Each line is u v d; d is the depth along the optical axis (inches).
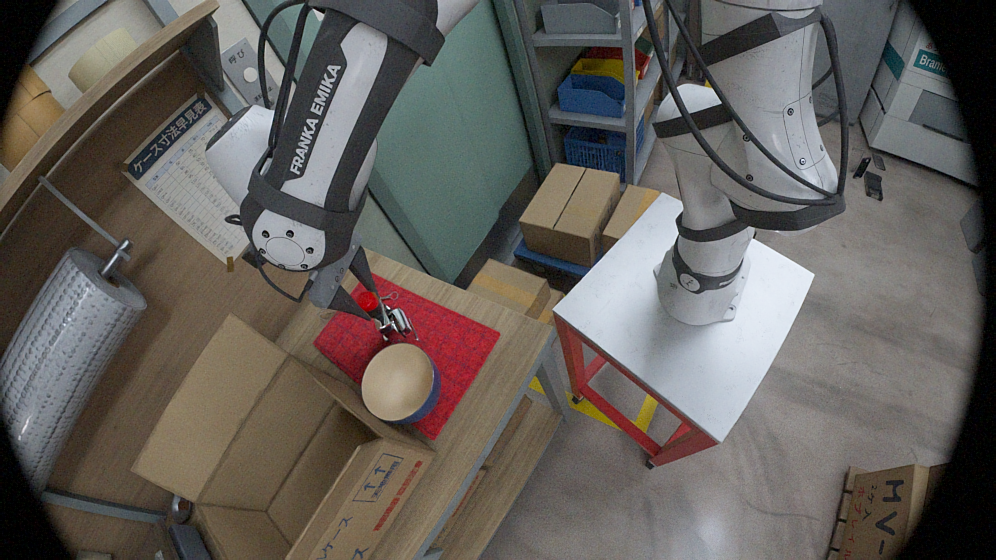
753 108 9.58
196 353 23.33
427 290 28.01
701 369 20.33
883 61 44.41
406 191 41.40
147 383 19.90
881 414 30.03
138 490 19.31
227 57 19.15
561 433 46.50
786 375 39.55
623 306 24.85
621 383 48.01
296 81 24.36
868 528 20.12
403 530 17.58
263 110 11.18
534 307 47.23
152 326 19.77
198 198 20.76
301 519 19.10
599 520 37.91
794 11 6.43
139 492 19.39
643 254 26.83
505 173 59.95
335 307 18.05
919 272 36.69
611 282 26.31
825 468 30.35
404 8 5.95
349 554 14.99
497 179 58.47
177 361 21.96
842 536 23.54
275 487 20.41
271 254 9.78
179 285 21.12
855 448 29.66
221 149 10.37
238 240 24.47
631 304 24.73
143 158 16.57
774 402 38.29
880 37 39.96
